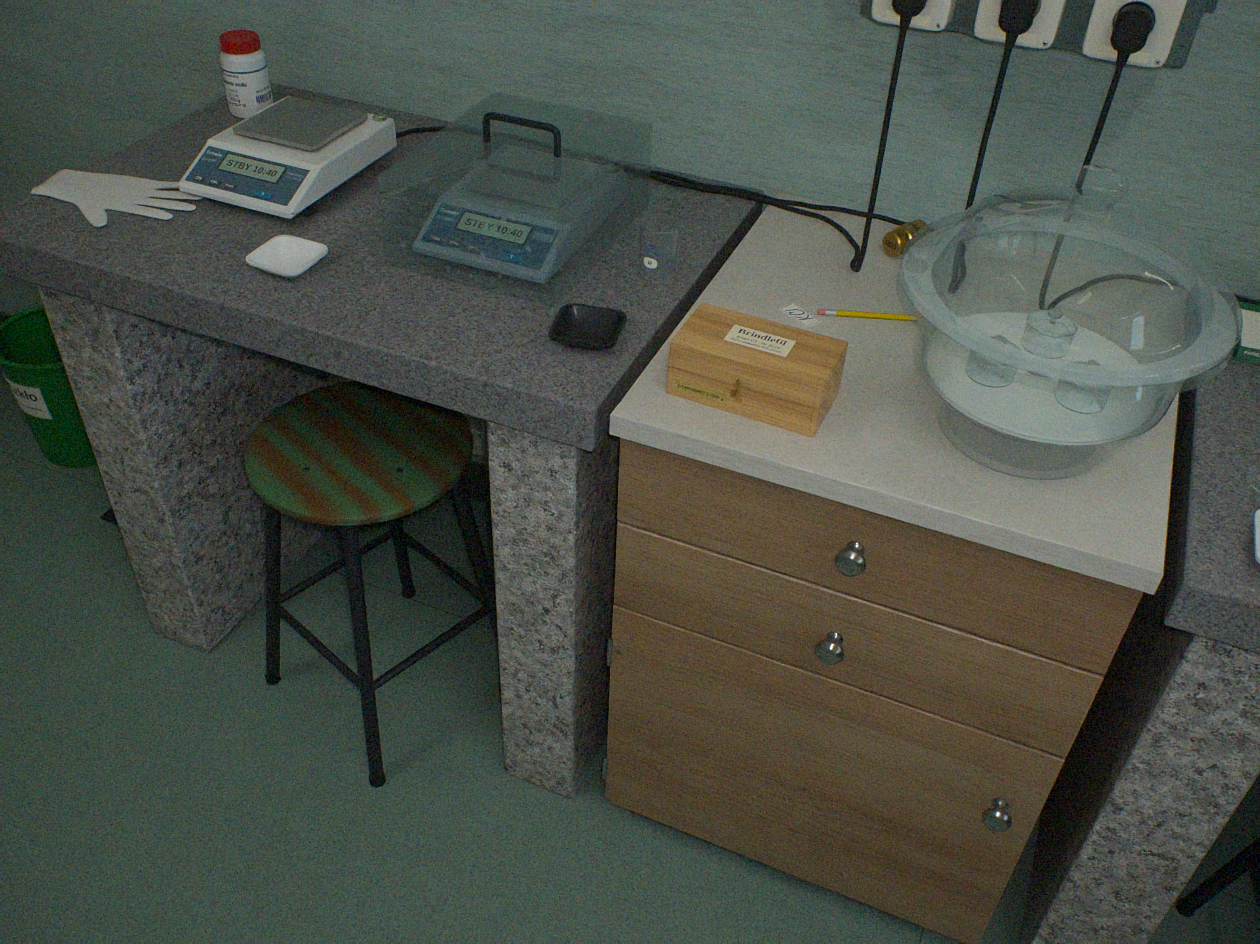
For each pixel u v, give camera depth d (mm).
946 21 1238
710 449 1179
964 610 1194
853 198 1597
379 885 1638
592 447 1243
